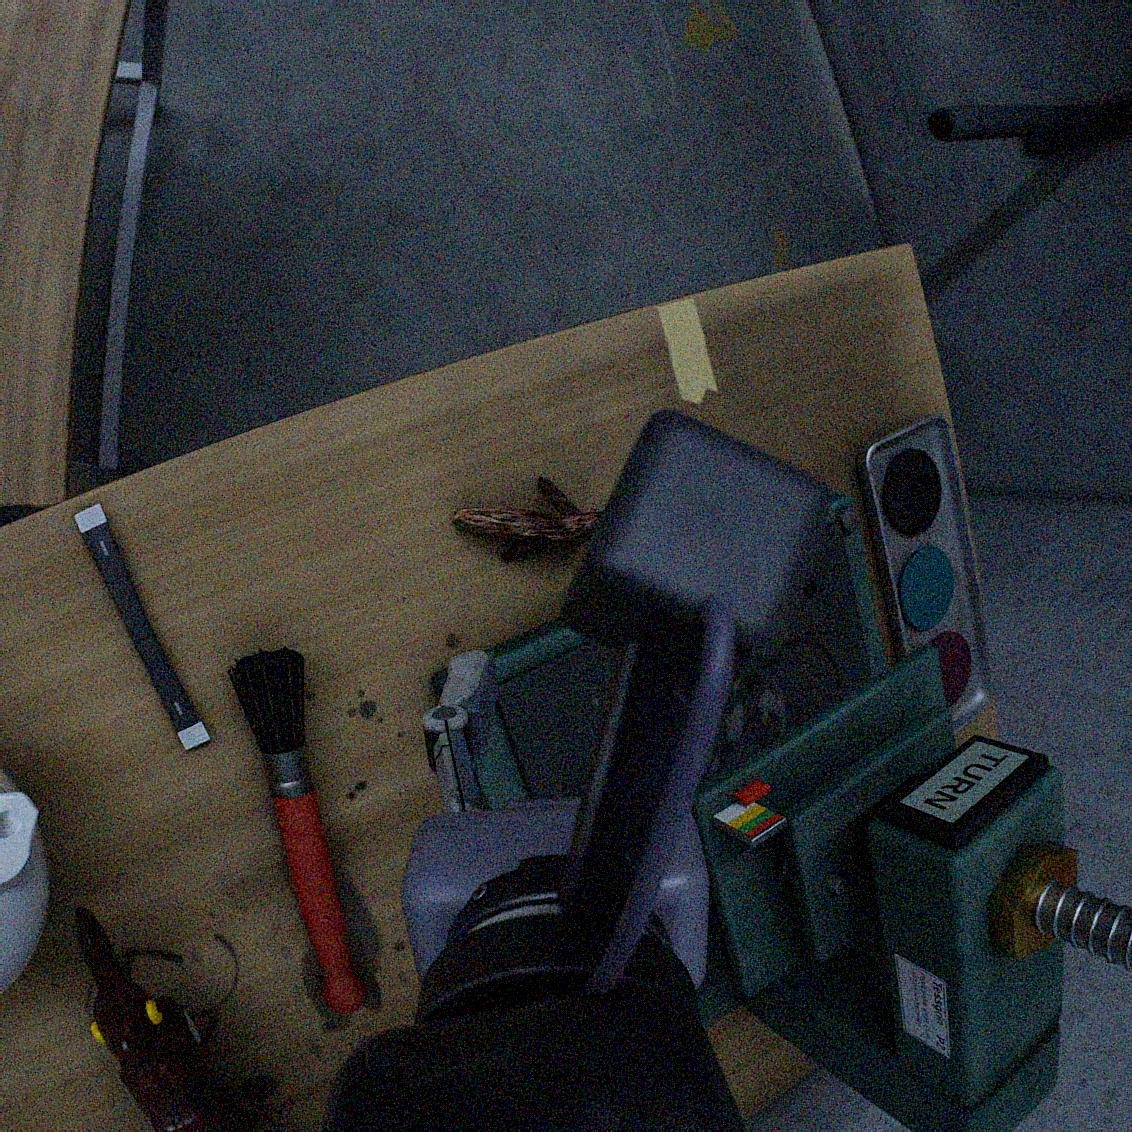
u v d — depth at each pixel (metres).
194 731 0.347
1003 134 1.002
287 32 1.132
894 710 0.379
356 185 1.216
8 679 0.313
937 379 0.542
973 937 0.277
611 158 1.406
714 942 0.471
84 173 0.404
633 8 1.394
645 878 0.090
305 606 0.371
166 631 0.344
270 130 1.145
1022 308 1.491
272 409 1.200
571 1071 0.090
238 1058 0.370
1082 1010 0.519
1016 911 0.266
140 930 0.345
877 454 0.516
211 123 1.104
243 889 0.367
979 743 0.317
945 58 1.383
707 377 0.456
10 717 0.314
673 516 0.093
